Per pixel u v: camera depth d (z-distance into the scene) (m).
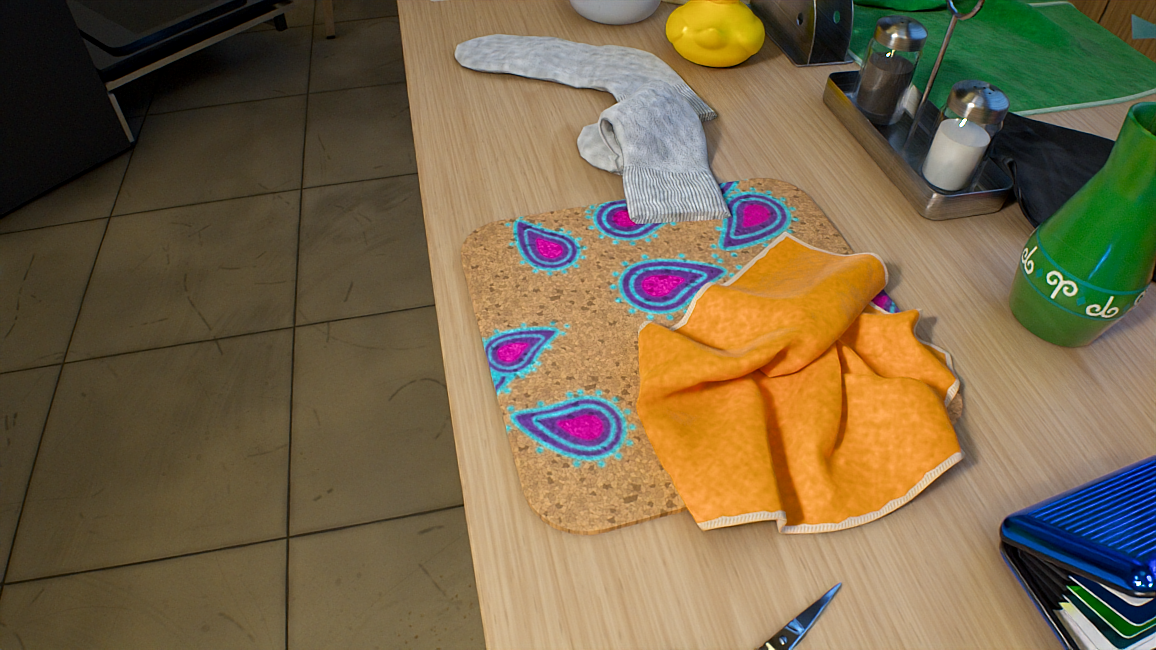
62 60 1.530
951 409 0.355
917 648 0.278
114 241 1.542
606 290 0.407
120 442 1.192
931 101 0.565
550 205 0.463
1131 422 0.356
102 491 1.127
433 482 1.163
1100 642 0.265
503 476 0.329
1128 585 0.237
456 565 1.068
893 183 0.490
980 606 0.290
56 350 1.326
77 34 1.530
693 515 0.308
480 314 0.392
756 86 0.574
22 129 1.527
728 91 0.567
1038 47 0.645
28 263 1.490
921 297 0.415
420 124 0.525
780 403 0.353
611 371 0.367
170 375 1.294
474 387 0.363
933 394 0.337
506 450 0.339
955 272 0.430
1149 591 0.233
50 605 0.994
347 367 1.319
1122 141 0.322
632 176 0.461
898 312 0.400
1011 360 0.383
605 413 0.350
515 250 0.428
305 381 1.294
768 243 0.437
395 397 1.276
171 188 1.674
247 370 1.308
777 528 0.314
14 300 1.414
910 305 0.410
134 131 1.842
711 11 0.565
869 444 0.335
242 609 1.009
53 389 1.263
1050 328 0.383
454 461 1.190
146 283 1.455
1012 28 0.662
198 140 1.813
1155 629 0.259
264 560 1.062
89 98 1.620
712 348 0.353
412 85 0.563
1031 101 0.574
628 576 0.298
